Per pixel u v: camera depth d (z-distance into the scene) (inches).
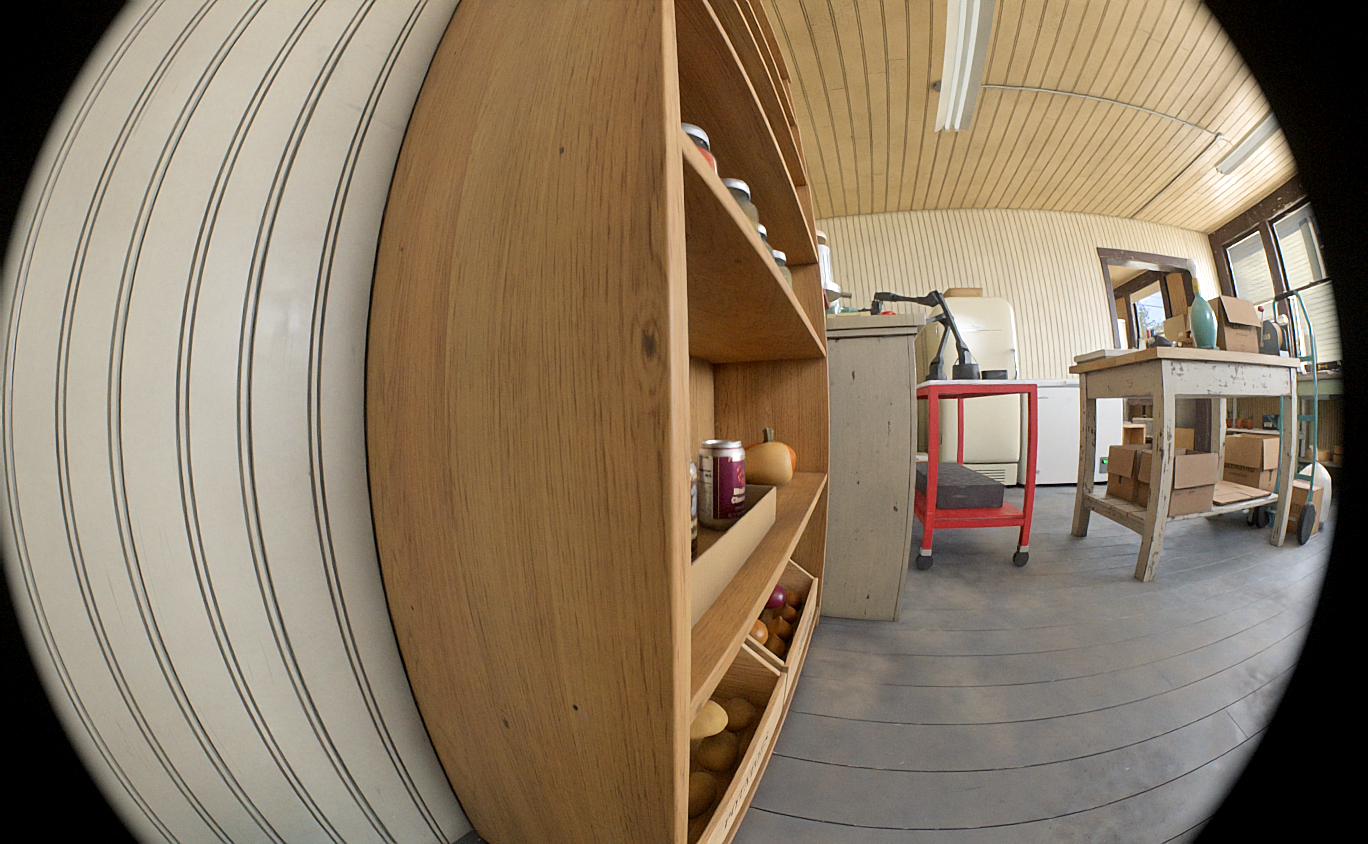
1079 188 70.43
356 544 11.95
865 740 20.31
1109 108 33.58
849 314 43.92
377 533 12.33
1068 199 79.08
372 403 12.05
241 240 7.41
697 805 13.49
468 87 9.87
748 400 42.70
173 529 5.38
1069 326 91.96
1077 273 87.84
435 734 12.05
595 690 7.09
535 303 7.60
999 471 90.39
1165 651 11.47
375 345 11.96
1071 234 87.06
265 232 8.22
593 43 7.05
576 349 7.06
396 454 10.96
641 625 6.48
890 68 56.16
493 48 9.40
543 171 7.61
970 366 51.09
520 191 7.97
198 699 4.25
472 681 9.57
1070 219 86.17
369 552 12.42
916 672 26.87
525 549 7.87
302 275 9.91
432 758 12.54
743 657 23.69
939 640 30.85
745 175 23.14
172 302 5.38
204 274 6.35
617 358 6.62
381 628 12.26
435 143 10.58
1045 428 82.24
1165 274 80.27
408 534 10.79
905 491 36.91
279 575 8.84
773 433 41.40
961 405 75.94
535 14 8.41
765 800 16.54
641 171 6.37
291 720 7.40
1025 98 48.01
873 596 38.15
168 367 5.51
